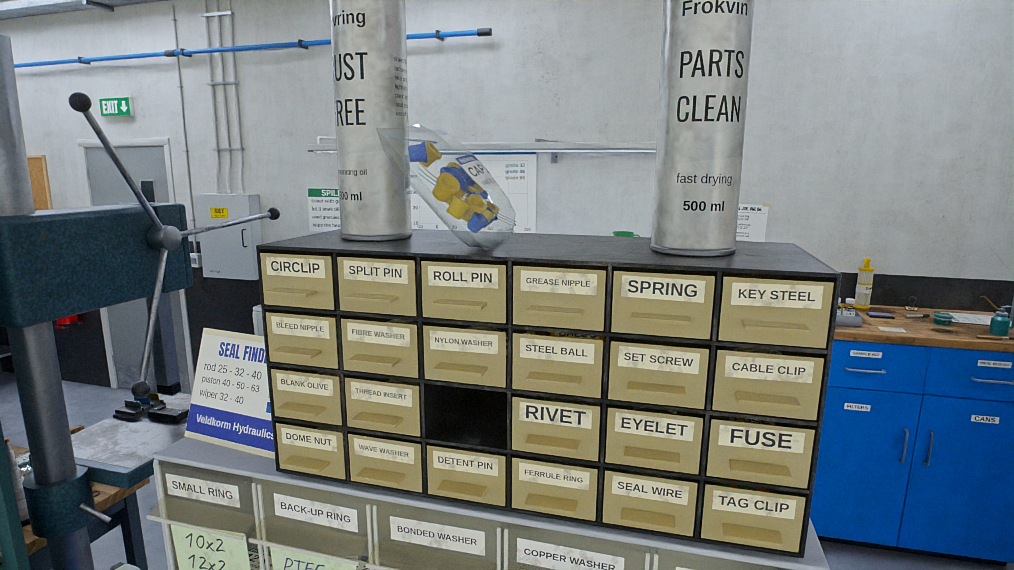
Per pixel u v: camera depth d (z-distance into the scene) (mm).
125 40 4128
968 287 3008
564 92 3375
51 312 1054
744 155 3181
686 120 413
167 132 4182
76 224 1090
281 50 3810
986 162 2878
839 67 2975
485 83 3489
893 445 2656
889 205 3036
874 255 3102
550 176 3494
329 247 468
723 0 391
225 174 4116
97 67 4242
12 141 994
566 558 452
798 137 3091
